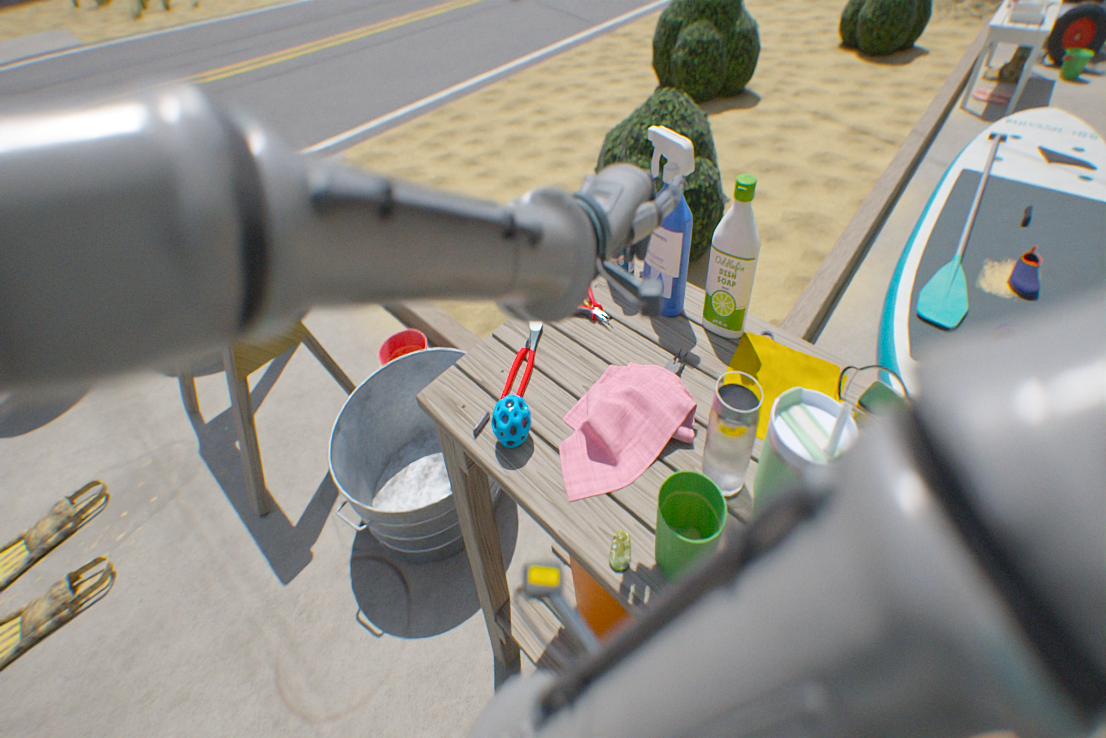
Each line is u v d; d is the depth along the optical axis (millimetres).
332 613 1488
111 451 1952
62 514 1701
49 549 1683
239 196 163
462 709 1305
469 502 964
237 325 176
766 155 3425
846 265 2372
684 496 635
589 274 370
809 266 2538
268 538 1664
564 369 882
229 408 2074
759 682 134
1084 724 98
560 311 360
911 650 108
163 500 1788
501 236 290
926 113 3513
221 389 2152
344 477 1552
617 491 712
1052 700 95
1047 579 91
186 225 150
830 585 120
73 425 2056
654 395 777
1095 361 94
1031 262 2064
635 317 967
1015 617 95
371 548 1621
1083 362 95
